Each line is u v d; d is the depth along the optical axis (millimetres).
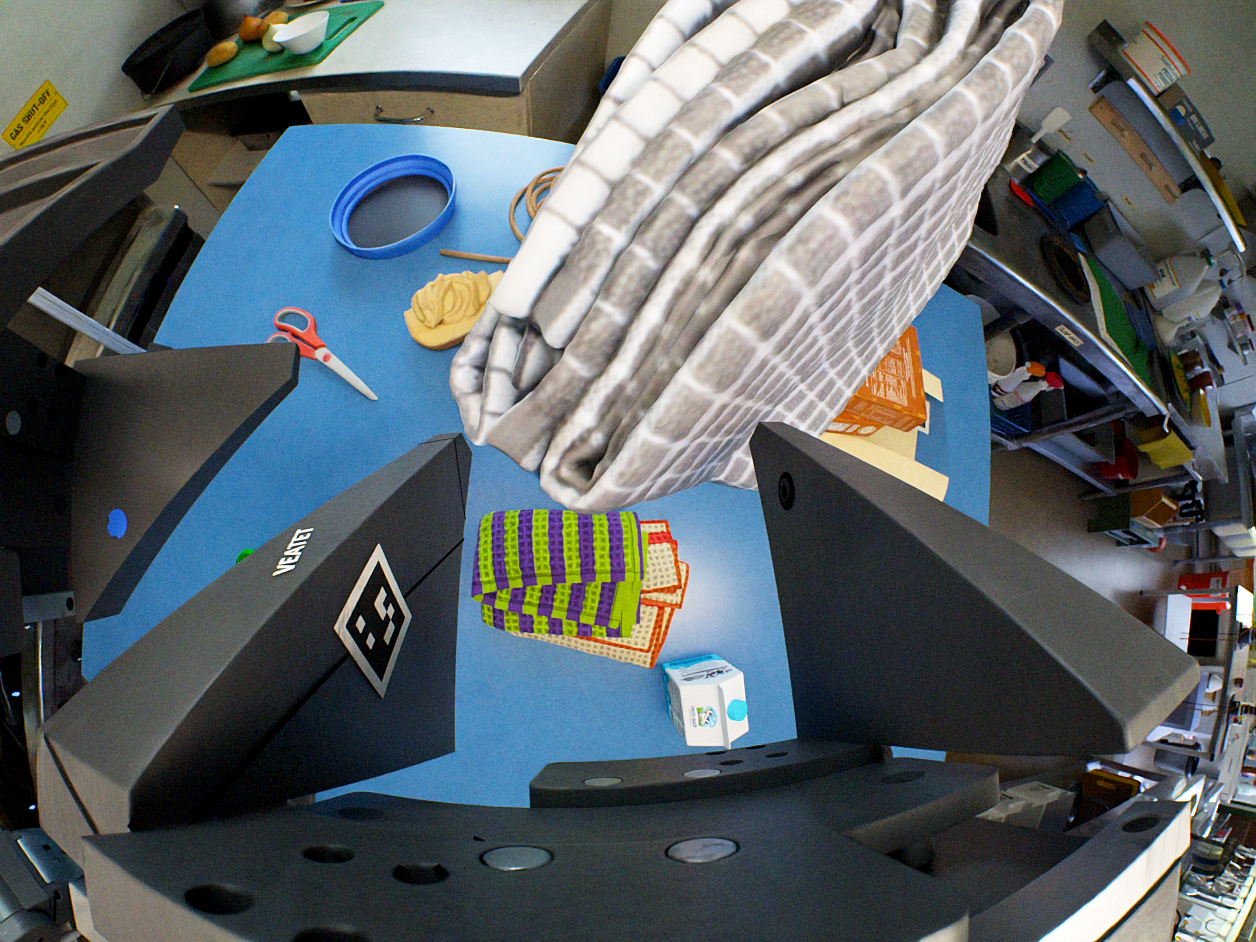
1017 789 1068
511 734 407
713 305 65
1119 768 1052
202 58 497
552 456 79
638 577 415
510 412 80
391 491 66
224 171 878
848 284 71
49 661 286
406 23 559
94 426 64
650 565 435
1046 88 562
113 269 412
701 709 351
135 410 71
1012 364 1081
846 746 58
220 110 760
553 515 421
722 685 351
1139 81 288
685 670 404
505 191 518
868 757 54
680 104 61
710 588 462
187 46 403
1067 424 1095
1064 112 525
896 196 51
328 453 431
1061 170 669
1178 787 600
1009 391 1210
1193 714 1069
